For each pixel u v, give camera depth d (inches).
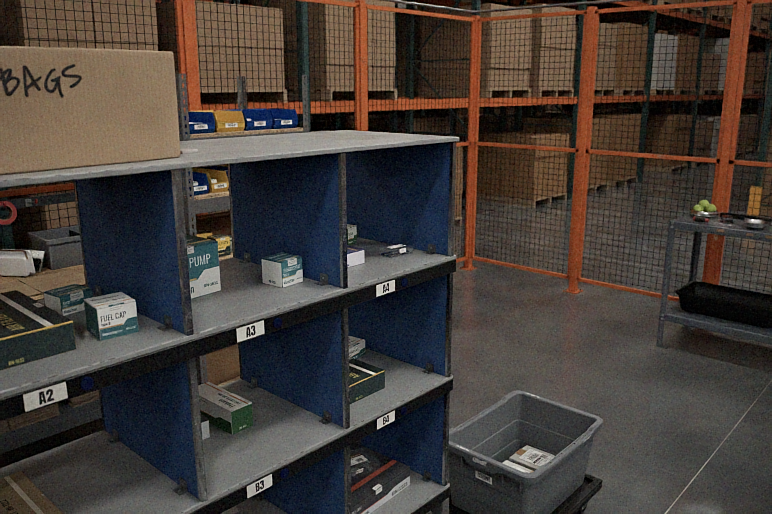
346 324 63.69
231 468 59.32
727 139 189.97
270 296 60.28
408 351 81.65
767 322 168.53
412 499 79.18
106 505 53.84
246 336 54.92
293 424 67.16
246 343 75.53
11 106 41.25
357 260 70.74
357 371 74.38
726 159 191.16
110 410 63.85
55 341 46.78
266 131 140.54
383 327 83.83
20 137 41.98
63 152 44.21
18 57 41.06
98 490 55.85
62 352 47.29
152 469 59.06
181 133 126.35
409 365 81.43
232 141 66.22
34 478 57.45
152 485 56.66
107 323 49.68
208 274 60.56
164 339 49.99
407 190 76.93
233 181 71.39
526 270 244.88
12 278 122.46
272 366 72.90
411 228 77.60
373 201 80.93
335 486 69.28
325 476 70.13
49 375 43.62
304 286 63.29
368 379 72.94
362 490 76.60
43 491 55.60
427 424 81.78
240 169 70.14
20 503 53.14
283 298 59.71
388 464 81.93
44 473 58.23
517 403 118.66
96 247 59.05
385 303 82.80
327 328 65.32
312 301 59.82
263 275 64.06
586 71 214.67
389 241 80.37
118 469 59.00
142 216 52.17
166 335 50.79
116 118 46.66
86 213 59.18
